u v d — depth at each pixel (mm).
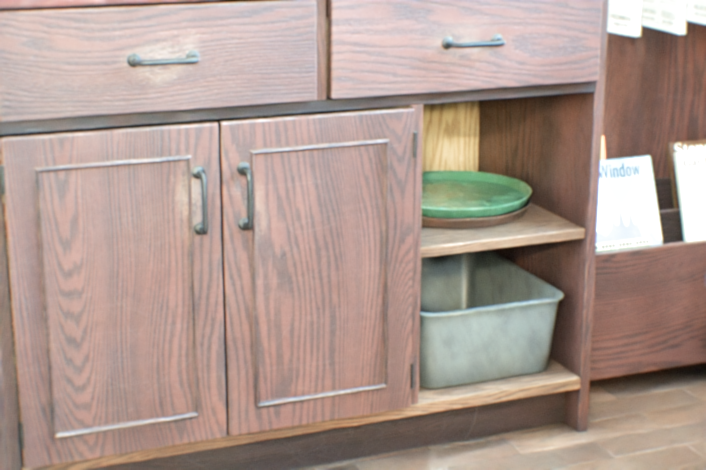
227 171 2053
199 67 1996
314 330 2180
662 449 2388
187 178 2031
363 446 2350
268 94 2047
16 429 2052
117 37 1939
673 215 2691
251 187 2034
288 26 2031
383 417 2291
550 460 2345
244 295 2117
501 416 2443
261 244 2106
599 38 2239
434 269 2724
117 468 2186
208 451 2239
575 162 2367
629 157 2868
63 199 1970
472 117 2708
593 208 2341
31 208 1955
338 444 2330
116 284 2034
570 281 2426
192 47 1984
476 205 2426
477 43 2115
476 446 2401
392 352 2245
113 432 2094
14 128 1933
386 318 2218
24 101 1913
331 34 2063
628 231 2638
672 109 2878
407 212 2187
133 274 2040
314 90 2073
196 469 2240
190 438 2146
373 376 2243
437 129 2686
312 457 2317
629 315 2591
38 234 1969
